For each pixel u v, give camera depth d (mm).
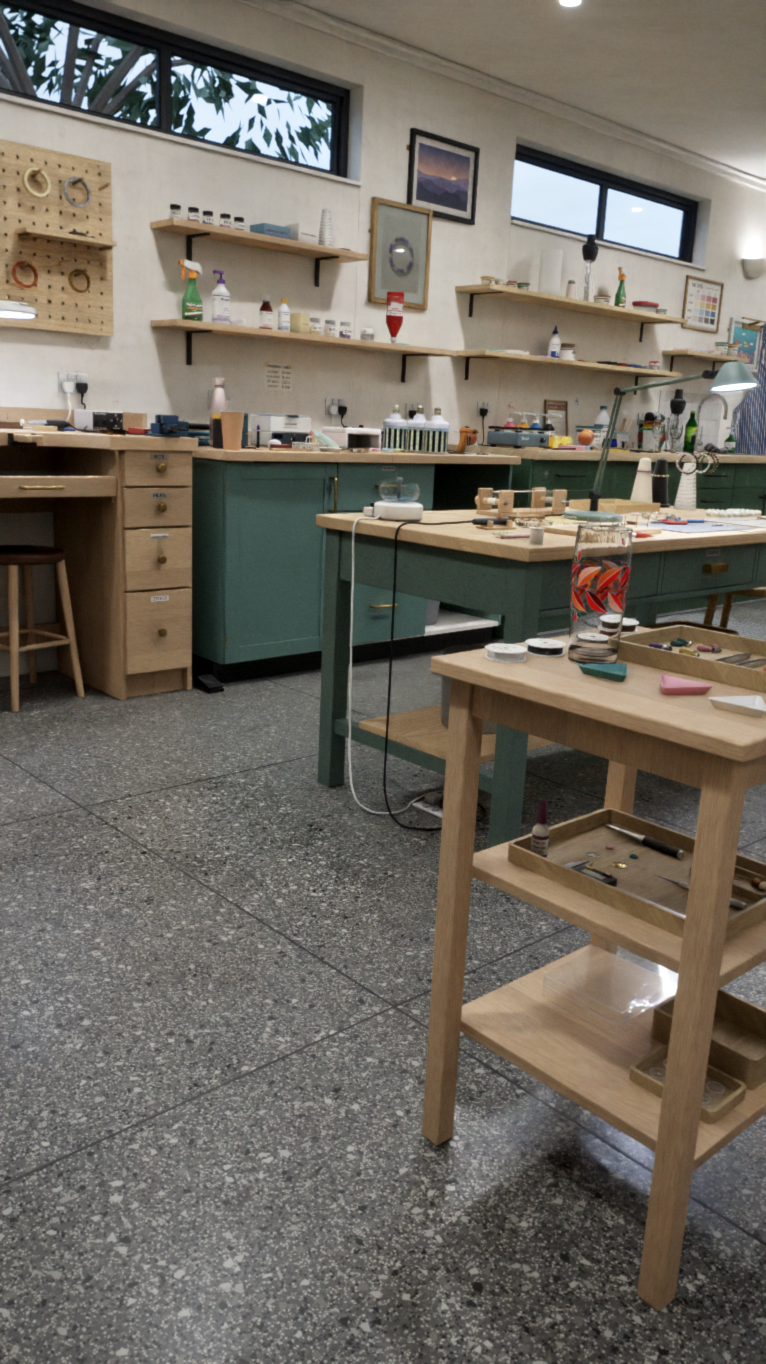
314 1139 1515
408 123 4690
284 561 4023
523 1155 1503
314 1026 1795
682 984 1161
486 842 2621
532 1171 1472
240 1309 1222
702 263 6436
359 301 4715
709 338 6632
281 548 4000
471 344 5241
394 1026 1807
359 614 4336
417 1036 1781
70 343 3864
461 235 5043
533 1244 1341
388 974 1975
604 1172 1477
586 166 5663
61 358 3853
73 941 2039
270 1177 1435
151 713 3583
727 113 5291
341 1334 1195
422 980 1960
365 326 4768
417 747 2675
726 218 6482
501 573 2383
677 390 5724
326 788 2945
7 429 3594
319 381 4660
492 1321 1222
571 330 5728
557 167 5550
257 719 3575
